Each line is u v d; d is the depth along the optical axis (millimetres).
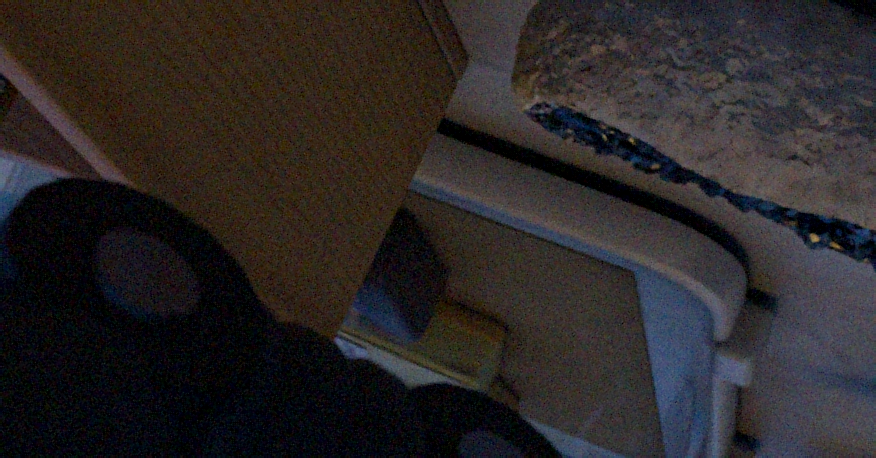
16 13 332
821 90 386
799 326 631
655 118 388
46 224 86
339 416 89
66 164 543
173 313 86
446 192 586
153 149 390
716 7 389
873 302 578
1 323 80
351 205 491
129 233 88
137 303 85
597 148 438
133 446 79
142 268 87
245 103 420
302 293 481
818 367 665
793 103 385
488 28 508
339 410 89
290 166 451
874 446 730
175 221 92
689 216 577
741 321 609
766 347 634
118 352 82
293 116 444
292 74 436
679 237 567
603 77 391
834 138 384
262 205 444
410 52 494
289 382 89
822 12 395
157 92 384
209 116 407
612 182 579
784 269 585
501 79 539
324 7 440
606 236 568
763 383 715
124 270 86
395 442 90
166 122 391
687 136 388
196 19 389
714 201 556
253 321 90
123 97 373
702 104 385
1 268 83
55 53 346
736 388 704
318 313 494
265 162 438
